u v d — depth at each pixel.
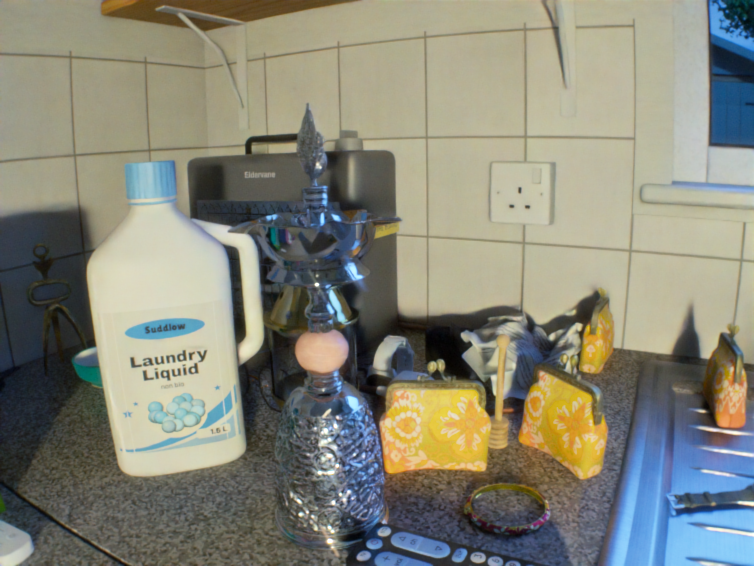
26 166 0.722
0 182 0.689
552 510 0.424
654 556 0.355
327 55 0.886
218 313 0.472
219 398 0.486
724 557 0.349
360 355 0.779
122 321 0.440
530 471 0.482
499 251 0.827
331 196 0.713
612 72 0.696
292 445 0.383
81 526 0.401
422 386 0.480
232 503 0.444
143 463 0.471
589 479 0.463
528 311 0.825
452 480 0.474
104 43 0.812
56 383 0.682
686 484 0.446
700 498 0.415
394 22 0.827
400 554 0.355
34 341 0.761
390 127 0.864
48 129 0.745
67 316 0.716
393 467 0.484
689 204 0.678
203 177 0.808
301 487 0.382
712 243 0.683
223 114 1.011
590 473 0.462
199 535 0.401
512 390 0.633
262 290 0.793
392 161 0.771
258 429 0.572
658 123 0.688
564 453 0.475
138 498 0.445
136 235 0.443
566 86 0.719
